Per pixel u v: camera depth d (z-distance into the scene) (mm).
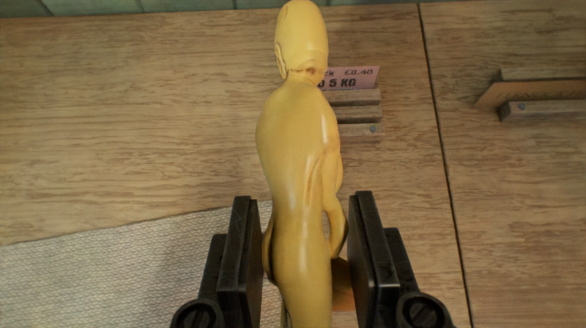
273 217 124
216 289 91
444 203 377
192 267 361
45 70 444
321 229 119
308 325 112
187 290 354
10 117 424
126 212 384
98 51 451
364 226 107
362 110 388
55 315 350
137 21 464
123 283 358
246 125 412
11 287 360
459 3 458
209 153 403
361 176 389
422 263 359
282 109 119
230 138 408
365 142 396
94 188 393
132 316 348
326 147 113
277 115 119
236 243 104
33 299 356
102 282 359
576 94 380
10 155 409
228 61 441
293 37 125
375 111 387
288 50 126
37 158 407
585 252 358
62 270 364
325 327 114
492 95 379
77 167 402
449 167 390
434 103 417
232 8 470
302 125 115
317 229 117
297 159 114
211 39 452
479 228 368
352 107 389
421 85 422
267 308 347
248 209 117
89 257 367
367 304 95
